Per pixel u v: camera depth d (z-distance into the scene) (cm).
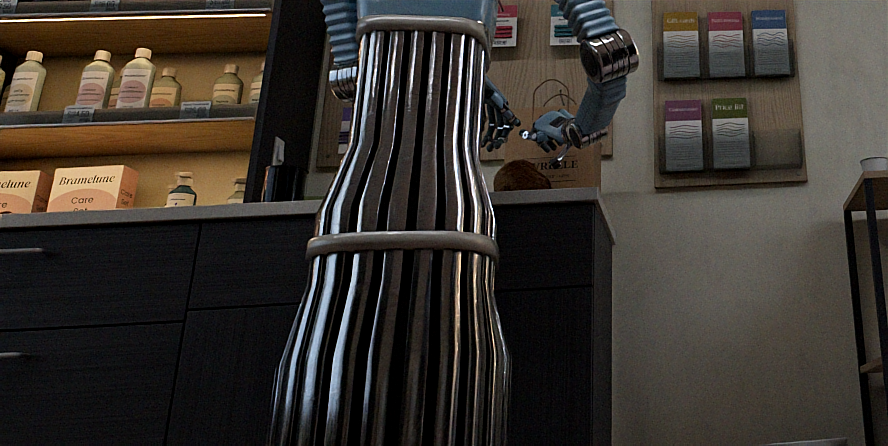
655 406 228.3
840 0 278.1
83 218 184.9
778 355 236.3
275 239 188.6
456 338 137.3
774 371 234.7
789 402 232.3
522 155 223.4
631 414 227.0
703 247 244.8
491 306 147.5
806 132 260.6
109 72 224.4
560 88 255.6
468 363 138.1
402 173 146.1
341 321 135.5
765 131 257.8
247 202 208.0
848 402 233.9
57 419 171.6
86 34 232.9
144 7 222.7
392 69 154.0
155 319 180.2
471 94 158.0
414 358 132.3
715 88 261.0
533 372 184.4
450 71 156.5
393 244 139.6
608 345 222.6
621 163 251.0
